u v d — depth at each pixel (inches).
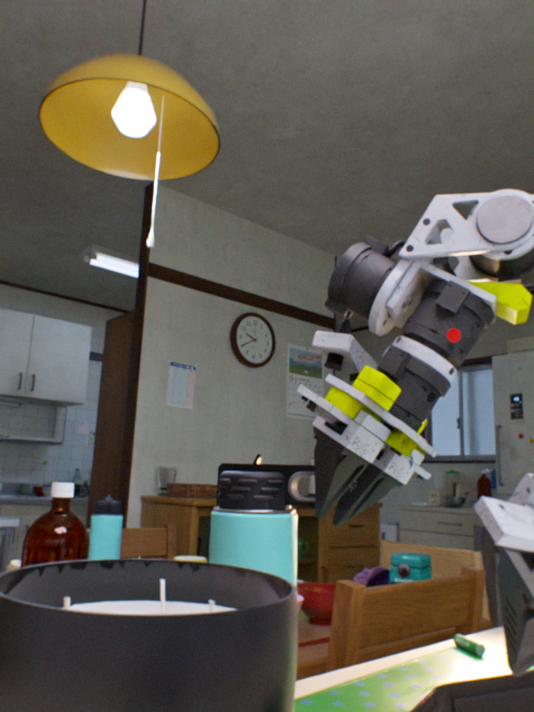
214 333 120.38
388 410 18.90
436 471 182.25
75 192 120.81
